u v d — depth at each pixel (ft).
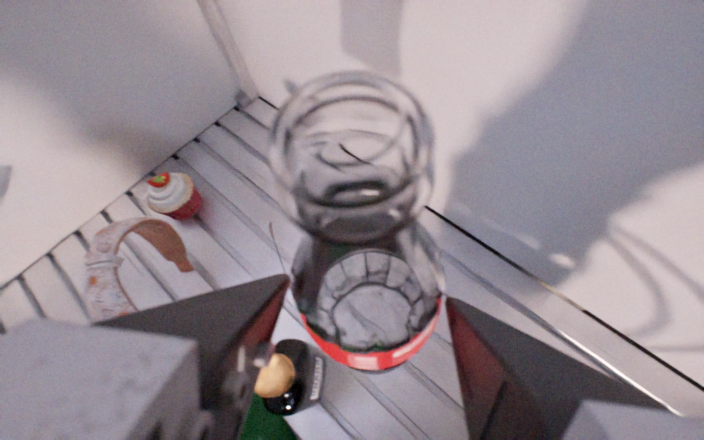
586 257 1.026
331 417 1.154
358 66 1.111
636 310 1.047
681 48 0.522
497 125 0.887
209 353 0.175
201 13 1.496
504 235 1.250
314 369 1.015
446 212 1.428
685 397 1.086
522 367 0.209
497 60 0.751
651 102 0.603
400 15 0.843
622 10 0.537
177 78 1.580
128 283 1.463
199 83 1.679
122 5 1.263
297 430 1.143
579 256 1.045
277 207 1.623
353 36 1.021
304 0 1.055
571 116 0.727
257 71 1.713
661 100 0.590
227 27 1.560
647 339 1.115
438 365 1.197
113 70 1.361
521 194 1.020
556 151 0.820
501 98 0.817
